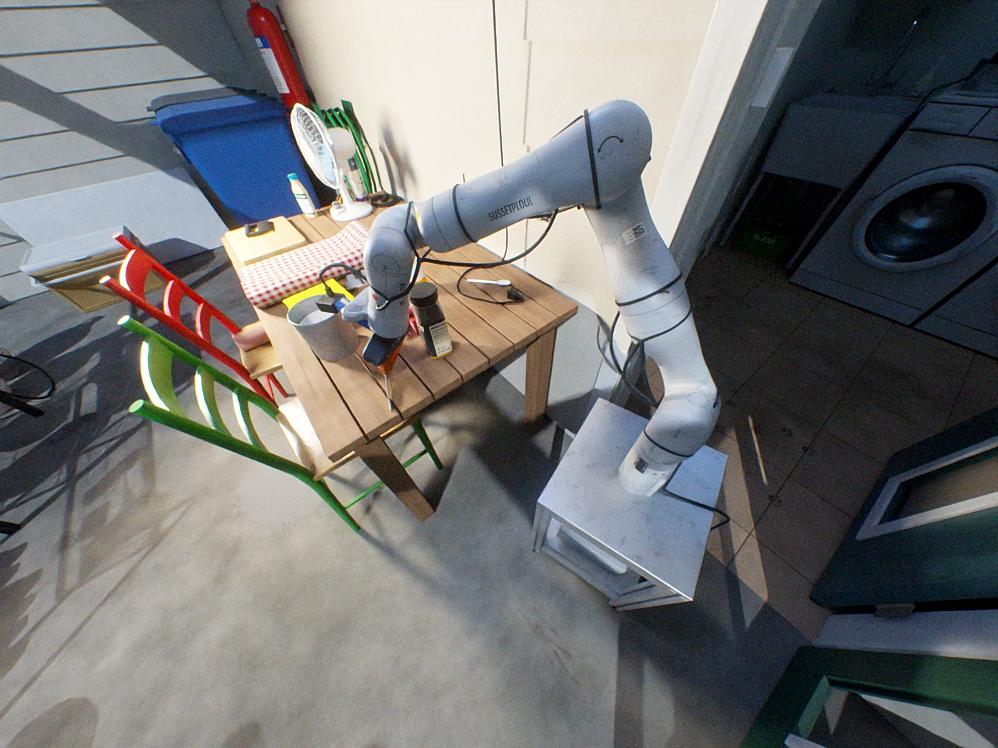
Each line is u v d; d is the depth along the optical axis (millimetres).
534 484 1347
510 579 1126
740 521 1217
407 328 594
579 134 318
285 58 1578
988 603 790
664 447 559
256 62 2275
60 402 1769
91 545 1264
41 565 1223
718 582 1094
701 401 496
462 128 960
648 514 705
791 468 1343
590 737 875
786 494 1275
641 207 402
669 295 403
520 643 1011
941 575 734
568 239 862
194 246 2820
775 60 432
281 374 1836
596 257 819
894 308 1859
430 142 1122
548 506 726
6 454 1561
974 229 1498
